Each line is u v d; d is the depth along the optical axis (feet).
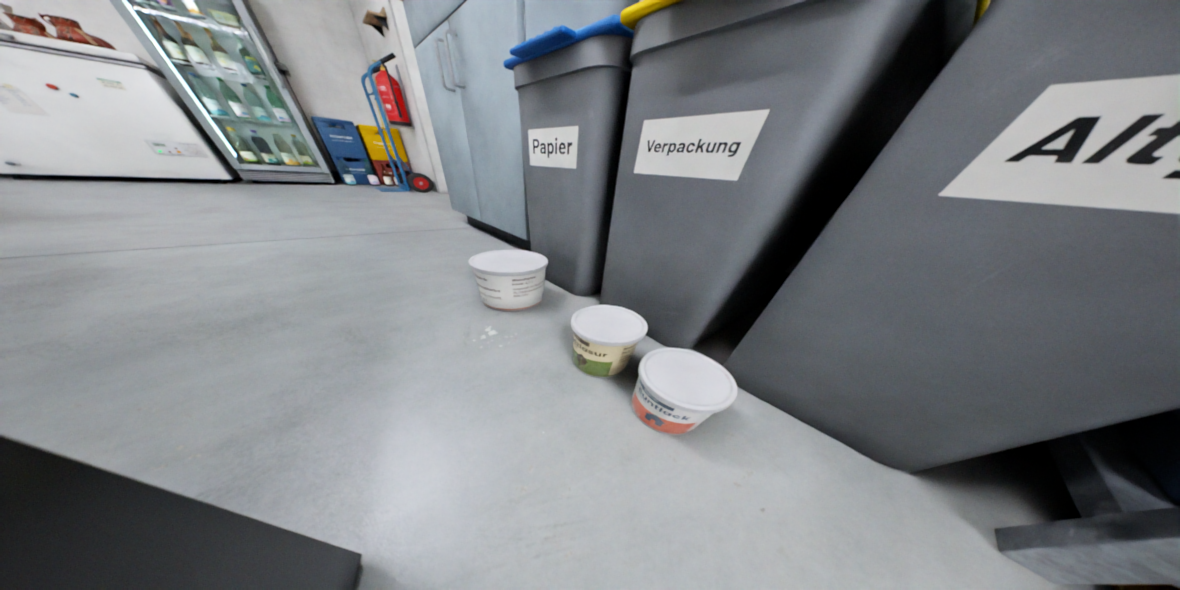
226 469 0.818
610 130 1.299
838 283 0.836
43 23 5.130
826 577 0.691
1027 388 0.661
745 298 1.578
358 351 1.347
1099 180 0.492
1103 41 0.441
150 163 5.568
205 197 4.695
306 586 0.474
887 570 0.712
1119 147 0.468
